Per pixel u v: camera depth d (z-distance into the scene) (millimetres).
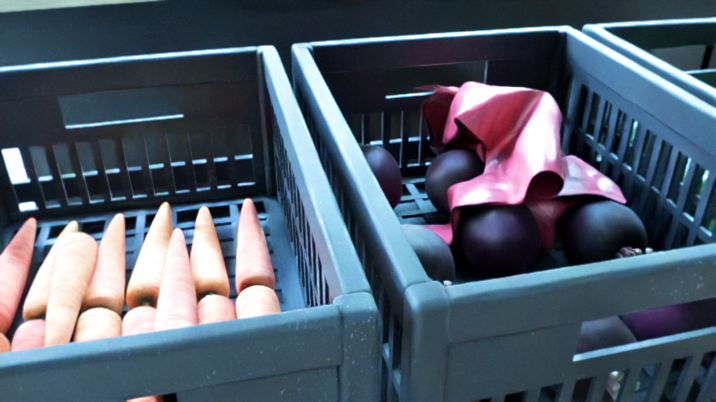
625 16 949
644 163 617
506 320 306
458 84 943
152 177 669
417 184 707
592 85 634
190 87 608
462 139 674
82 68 571
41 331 457
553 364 341
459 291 298
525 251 527
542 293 302
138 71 585
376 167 609
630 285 315
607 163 627
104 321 463
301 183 410
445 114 677
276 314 284
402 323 315
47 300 486
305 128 451
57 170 618
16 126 587
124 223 626
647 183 568
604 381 361
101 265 526
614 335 408
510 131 592
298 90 625
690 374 379
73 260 501
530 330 314
